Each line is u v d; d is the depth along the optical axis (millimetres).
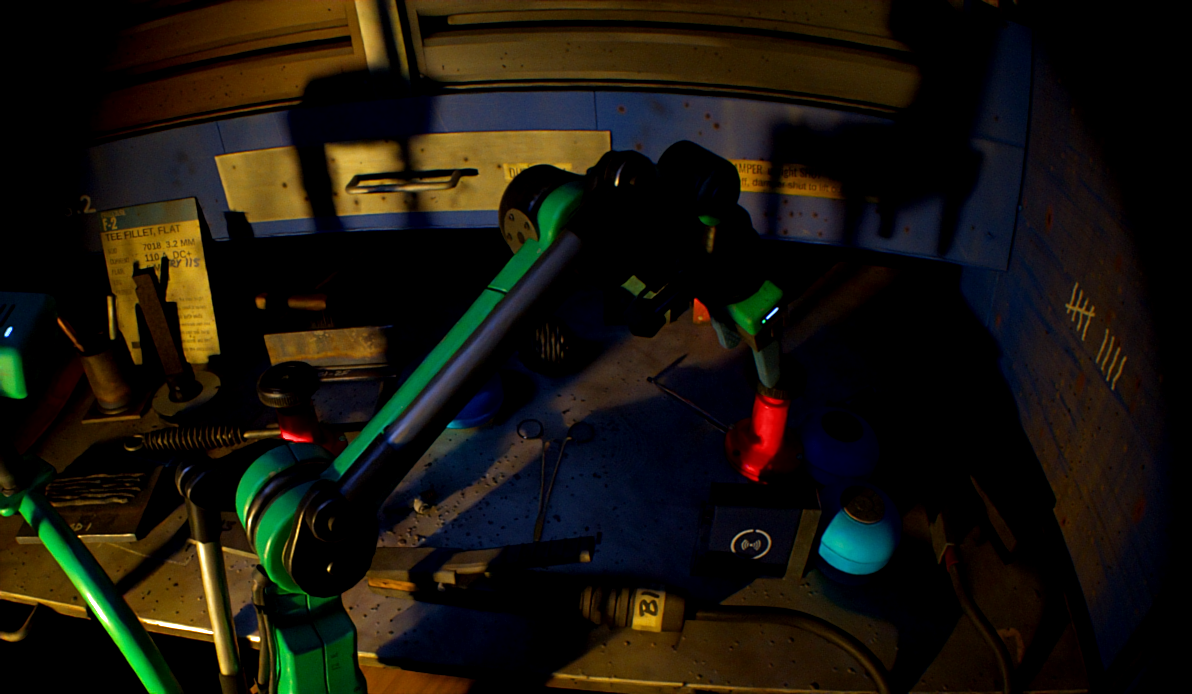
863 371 720
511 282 351
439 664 586
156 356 990
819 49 543
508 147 717
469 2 637
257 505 386
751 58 578
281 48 763
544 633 581
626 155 298
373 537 377
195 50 752
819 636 505
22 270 1189
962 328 721
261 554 383
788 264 905
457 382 326
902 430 640
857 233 638
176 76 782
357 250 1129
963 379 674
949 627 477
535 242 349
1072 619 420
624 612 545
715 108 615
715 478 657
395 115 732
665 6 577
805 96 582
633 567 607
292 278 1100
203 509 426
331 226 847
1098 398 412
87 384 1001
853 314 798
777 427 578
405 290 1009
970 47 448
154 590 698
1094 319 408
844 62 537
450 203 781
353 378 871
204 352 963
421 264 1057
